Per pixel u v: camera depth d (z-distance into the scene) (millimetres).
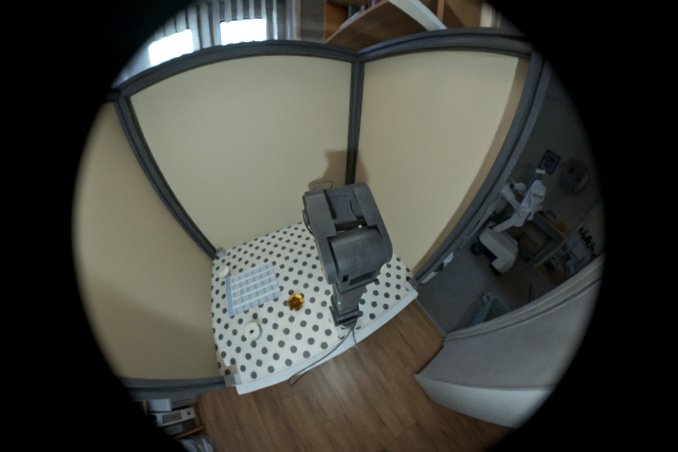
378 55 261
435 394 459
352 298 236
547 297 220
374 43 448
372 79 360
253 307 434
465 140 232
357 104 460
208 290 430
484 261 1355
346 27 321
